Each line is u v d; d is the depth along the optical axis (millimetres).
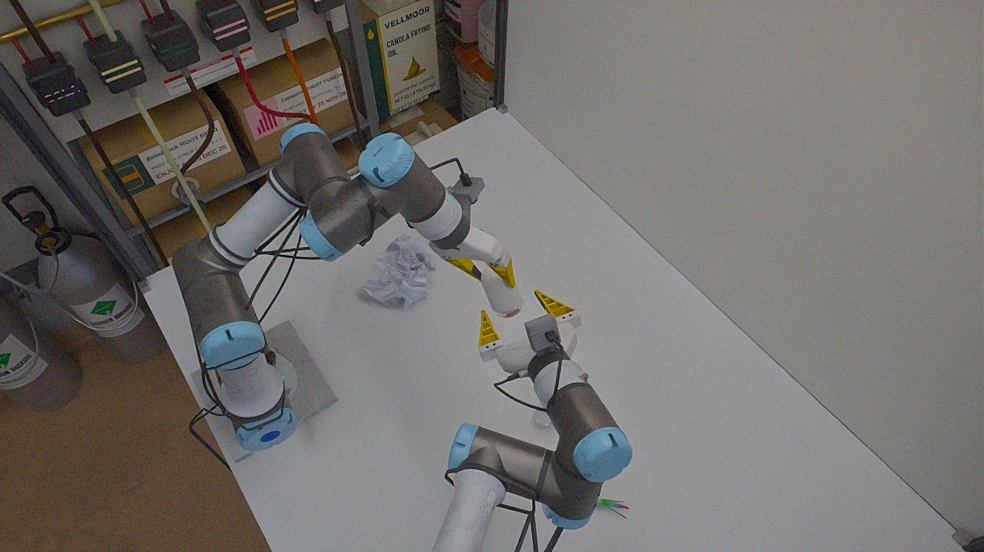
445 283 1343
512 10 1399
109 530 1943
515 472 749
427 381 1219
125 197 1424
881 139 847
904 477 1112
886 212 893
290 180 790
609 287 1338
